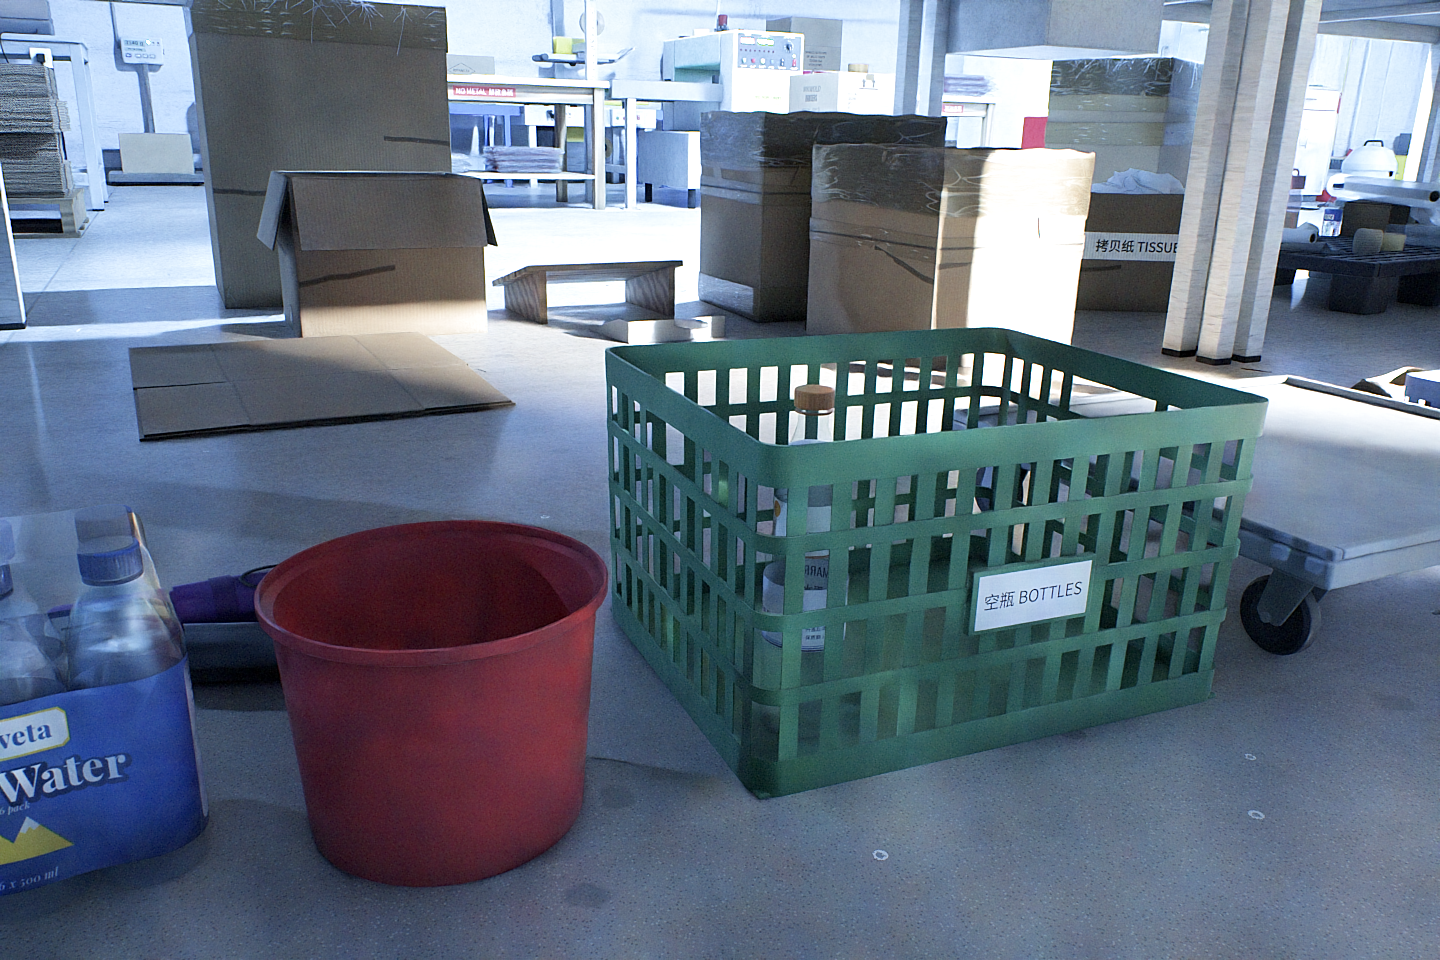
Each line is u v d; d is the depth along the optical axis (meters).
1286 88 2.242
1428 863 0.737
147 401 1.788
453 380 1.986
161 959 0.626
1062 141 3.985
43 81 4.164
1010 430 0.772
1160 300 3.078
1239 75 2.335
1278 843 0.755
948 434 0.752
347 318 2.396
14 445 1.589
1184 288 2.412
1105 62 3.836
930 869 0.719
